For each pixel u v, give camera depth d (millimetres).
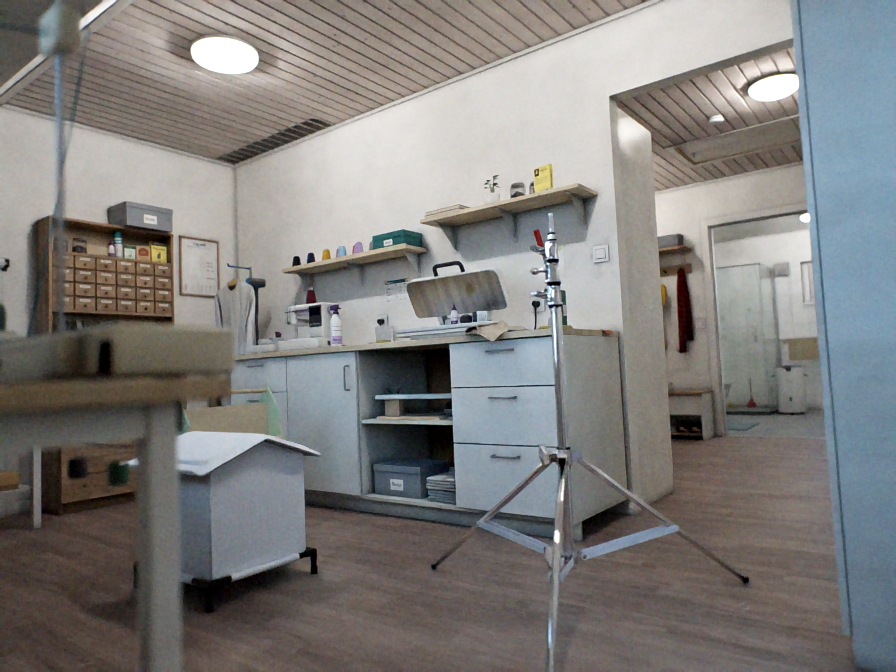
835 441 1532
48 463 3789
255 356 3928
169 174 4744
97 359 723
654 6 3095
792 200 5789
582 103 3315
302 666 1619
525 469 2755
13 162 3930
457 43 3434
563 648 1657
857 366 1503
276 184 4860
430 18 3169
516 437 2787
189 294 4782
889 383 1464
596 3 3112
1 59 2903
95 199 4304
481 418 2902
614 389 3057
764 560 2306
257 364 3933
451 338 3005
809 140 1579
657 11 3085
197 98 3947
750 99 4329
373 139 4239
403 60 3582
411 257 3915
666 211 6488
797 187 5768
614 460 2994
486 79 3692
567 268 3341
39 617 2049
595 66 3276
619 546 1966
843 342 1521
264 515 2248
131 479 4004
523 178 3521
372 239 3951
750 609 1861
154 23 3108
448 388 3771
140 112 4114
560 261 3366
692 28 2980
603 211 3227
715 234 8916
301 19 3129
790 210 5785
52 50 772
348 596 2119
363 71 3691
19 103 3909
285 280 4762
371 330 4202
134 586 2301
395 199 4103
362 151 4300
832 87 1550
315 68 3630
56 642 1841
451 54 3546
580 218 3304
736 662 1539
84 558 2734
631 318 3300
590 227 3268
